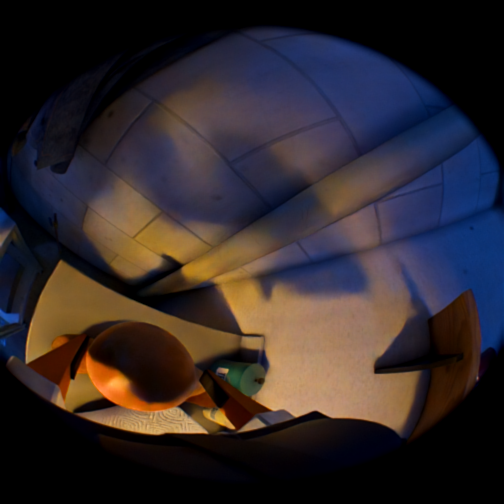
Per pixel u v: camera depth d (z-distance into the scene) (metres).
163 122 0.194
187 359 0.072
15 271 0.233
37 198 0.312
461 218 0.218
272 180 0.301
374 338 0.274
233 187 0.325
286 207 0.290
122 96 0.113
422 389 0.096
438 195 0.211
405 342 0.216
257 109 0.176
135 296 0.914
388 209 0.300
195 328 0.359
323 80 0.100
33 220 0.442
